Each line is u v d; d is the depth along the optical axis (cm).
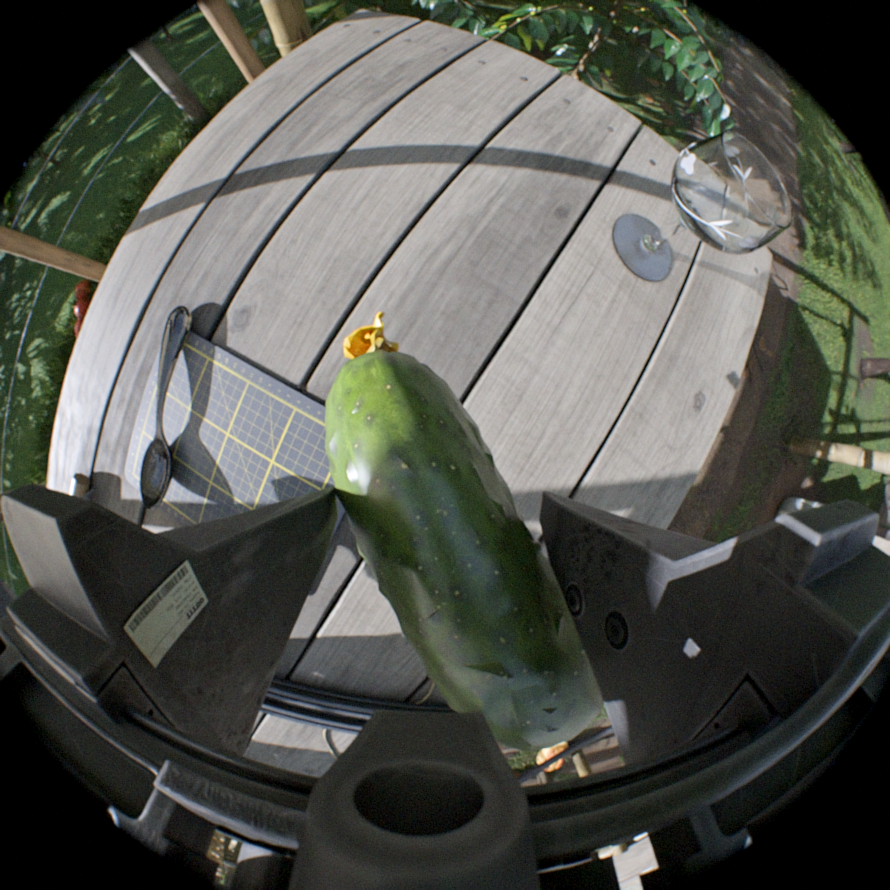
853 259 105.6
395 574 7.9
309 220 24.3
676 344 27.9
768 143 93.1
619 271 26.7
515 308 26.6
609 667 5.6
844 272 109.1
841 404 119.5
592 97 23.6
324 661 29.6
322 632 29.2
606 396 28.0
